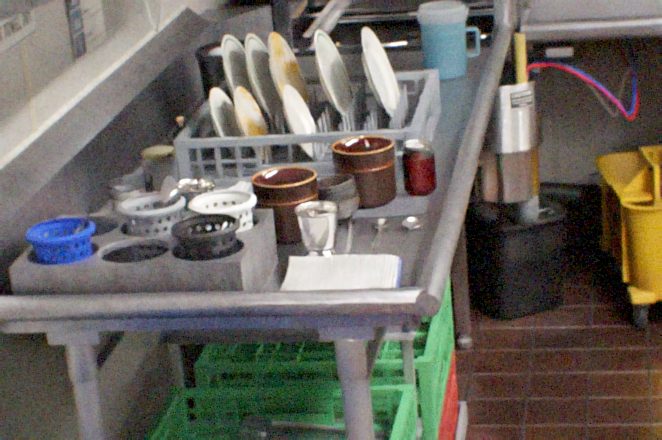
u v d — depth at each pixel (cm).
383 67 370.1
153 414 384.5
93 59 348.5
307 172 304.8
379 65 369.1
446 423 367.0
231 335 333.8
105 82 352.0
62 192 307.4
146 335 380.8
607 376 439.8
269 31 439.7
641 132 520.6
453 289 504.9
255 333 332.8
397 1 492.9
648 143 521.5
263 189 297.4
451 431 380.1
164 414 327.2
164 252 282.8
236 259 265.3
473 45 439.3
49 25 322.4
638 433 406.9
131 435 367.3
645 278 459.8
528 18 464.3
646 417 414.8
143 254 283.1
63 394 324.4
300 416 335.8
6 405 294.8
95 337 270.3
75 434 330.7
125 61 368.1
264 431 334.2
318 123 375.3
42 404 312.8
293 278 278.0
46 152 309.1
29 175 297.8
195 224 274.9
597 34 425.7
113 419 355.0
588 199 514.2
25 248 287.7
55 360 320.5
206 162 337.0
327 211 293.2
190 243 267.0
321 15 478.2
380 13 501.6
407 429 322.2
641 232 454.3
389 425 332.8
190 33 407.2
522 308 482.2
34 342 309.5
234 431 338.3
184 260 267.0
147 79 366.9
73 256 297.7
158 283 267.6
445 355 373.2
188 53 398.9
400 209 313.1
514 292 479.4
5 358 295.0
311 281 277.5
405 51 442.3
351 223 305.1
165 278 267.1
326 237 288.3
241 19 430.8
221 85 378.4
